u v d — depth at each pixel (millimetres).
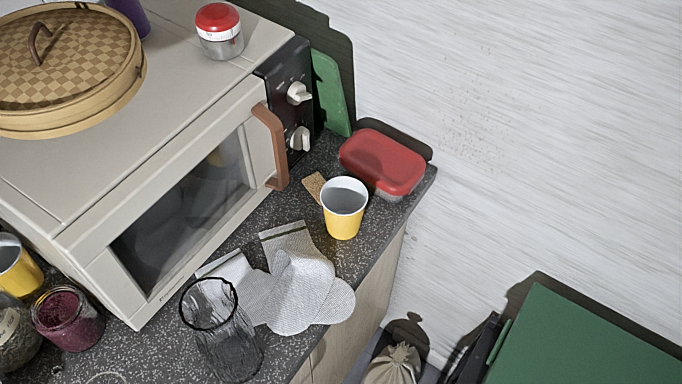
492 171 876
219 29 680
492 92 759
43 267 813
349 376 1608
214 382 713
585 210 815
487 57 721
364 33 827
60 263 674
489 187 910
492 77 740
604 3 580
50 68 553
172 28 766
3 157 611
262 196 871
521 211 905
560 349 879
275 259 801
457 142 877
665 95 613
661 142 658
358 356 1513
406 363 1339
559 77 678
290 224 867
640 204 745
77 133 636
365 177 869
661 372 859
